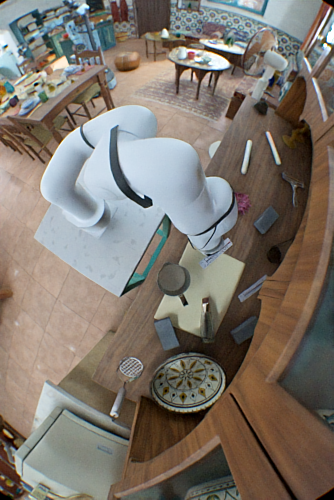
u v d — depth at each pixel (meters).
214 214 0.265
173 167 0.153
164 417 0.381
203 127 1.598
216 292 0.511
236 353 0.481
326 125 0.139
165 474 0.079
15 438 0.850
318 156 0.159
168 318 0.477
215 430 0.101
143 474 0.094
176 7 1.009
